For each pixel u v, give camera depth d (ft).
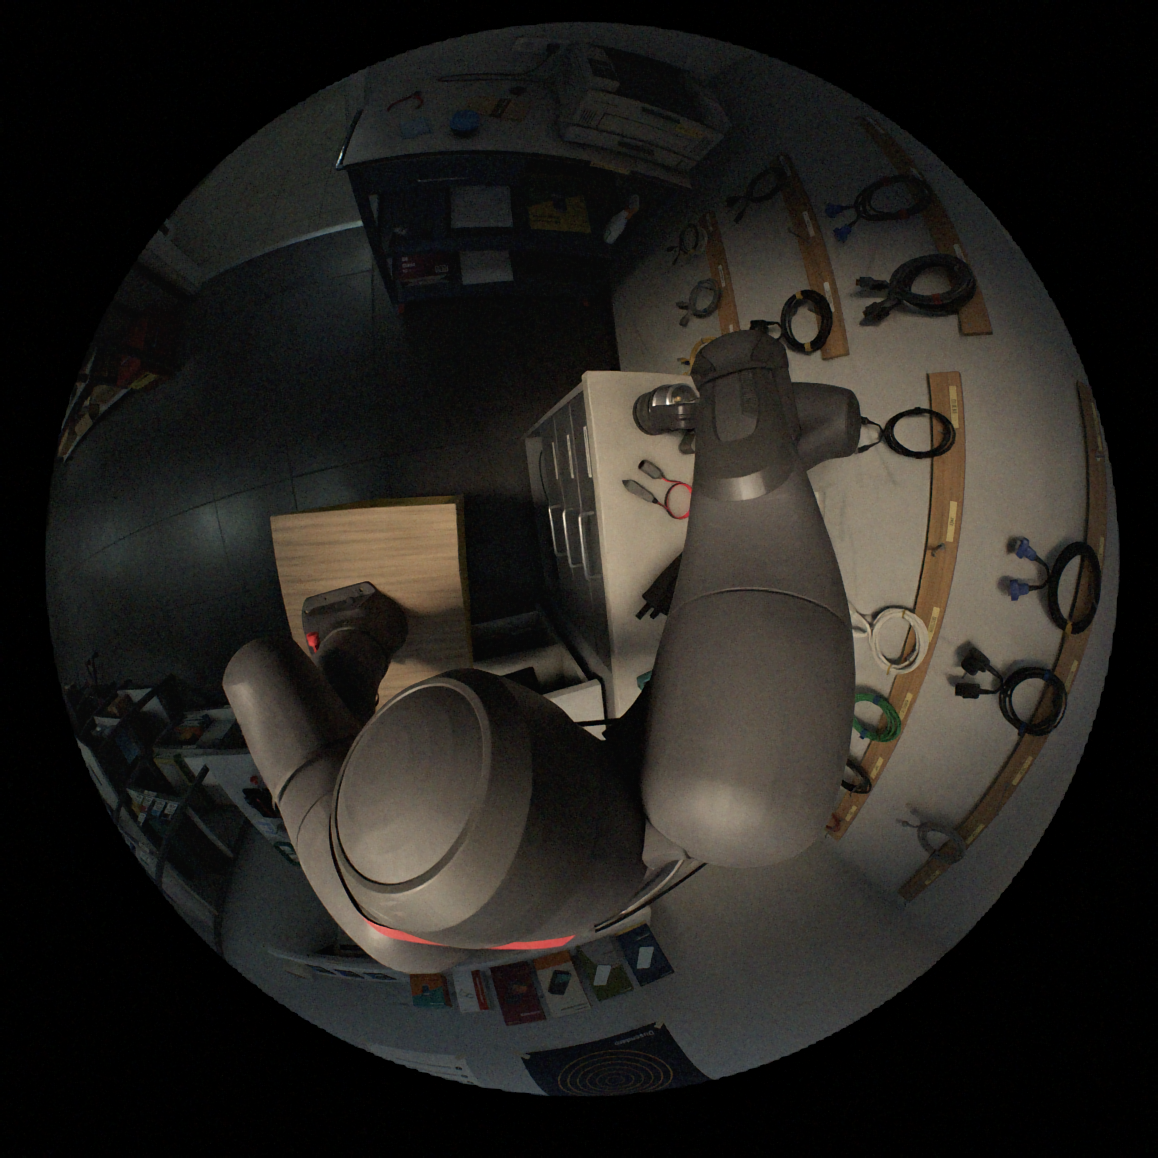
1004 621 0.938
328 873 0.321
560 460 2.886
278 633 3.852
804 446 0.917
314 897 1.804
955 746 1.166
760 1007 0.834
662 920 1.926
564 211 2.671
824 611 0.403
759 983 1.083
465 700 0.315
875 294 1.234
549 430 3.044
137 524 2.469
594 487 2.114
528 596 5.141
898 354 1.274
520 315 4.121
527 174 2.400
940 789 1.197
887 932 0.950
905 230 0.798
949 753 1.199
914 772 1.440
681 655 0.453
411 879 0.178
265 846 2.191
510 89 1.029
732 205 1.727
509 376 4.303
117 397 1.482
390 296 3.038
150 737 2.416
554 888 0.209
